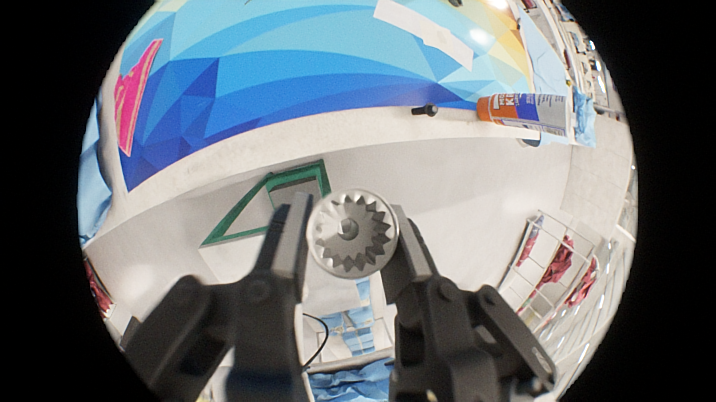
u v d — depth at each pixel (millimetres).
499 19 217
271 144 271
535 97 165
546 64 314
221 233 369
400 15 213
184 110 186
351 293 427
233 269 317
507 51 274
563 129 128
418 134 329
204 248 280
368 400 448
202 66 165
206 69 172
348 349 1889
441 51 261
